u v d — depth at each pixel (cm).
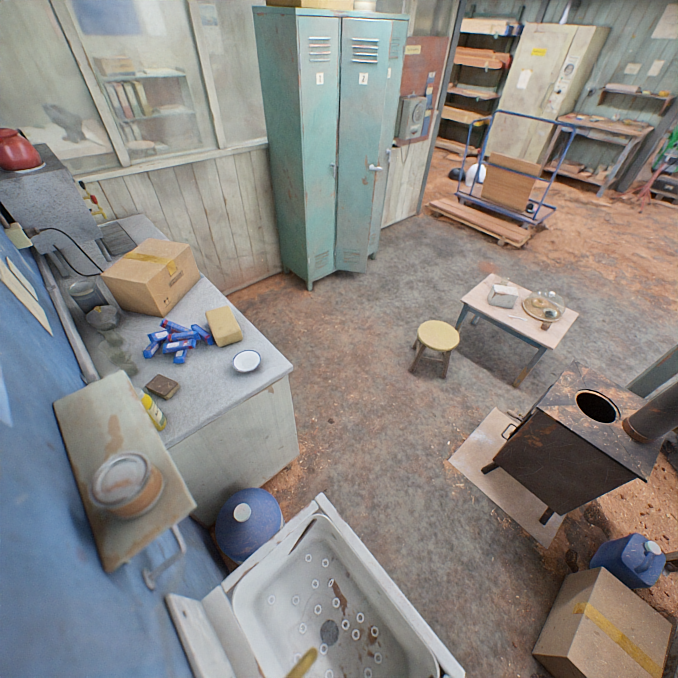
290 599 83.6
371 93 192.2
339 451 181.5
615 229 395.2
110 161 394.6
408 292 288.8
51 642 28.6
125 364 112.6
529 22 431.1
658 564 130.3
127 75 344.5
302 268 271.1
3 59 300.0
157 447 55.7
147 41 357.6
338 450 181.9
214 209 225.3
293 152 207.1
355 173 226.7
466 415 201.2
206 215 223.9
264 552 78.3
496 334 254.4
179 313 132.3
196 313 132.7
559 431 125.7
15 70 308.2
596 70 442.2
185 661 50.9
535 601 137.7
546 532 156.3
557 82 435.9
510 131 503.3
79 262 155.3
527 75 455.7
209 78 182.0
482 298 212.1
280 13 162.5
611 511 163.9
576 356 240.7
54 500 42.6
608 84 424.4
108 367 111.4
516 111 485.3
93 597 38.2
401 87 273.9
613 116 444.0
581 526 159.0
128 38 346.6
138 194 189.3
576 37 403.1
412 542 151.4
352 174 227.5
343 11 169.9
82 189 170.7
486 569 145.1
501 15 486.9
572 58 414.3
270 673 66.3
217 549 145.0
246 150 215.8
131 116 362.8
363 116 201.3
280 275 299.8
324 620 80.9
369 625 80.6
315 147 204.9
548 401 128.2
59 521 40.9
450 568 144.8
